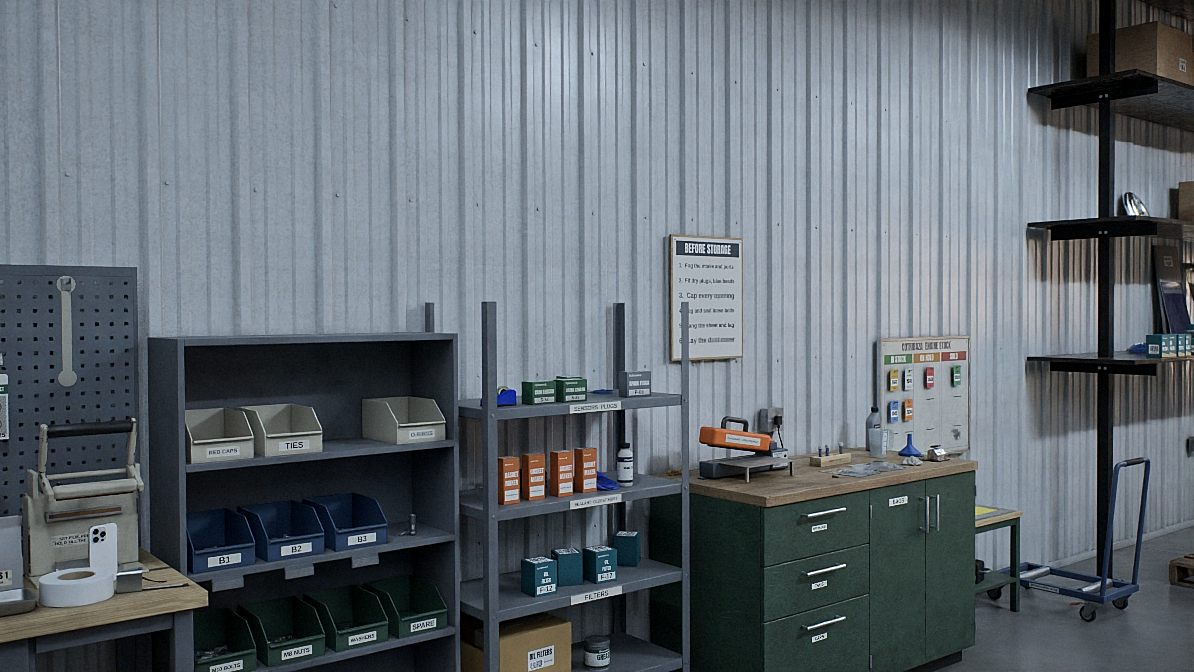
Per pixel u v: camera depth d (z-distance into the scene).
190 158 3.071
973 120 5.602
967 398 5.567
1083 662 4.574
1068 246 6.262
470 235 3.650
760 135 4.592
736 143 4.501
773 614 3.739
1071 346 6.334
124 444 2.917
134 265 2.978
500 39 3.741
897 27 5.205
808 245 4.790
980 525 5.091
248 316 3.165
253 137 3.188
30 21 2.806
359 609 3.312
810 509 3.859
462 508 3.369
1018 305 5.947
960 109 5.549
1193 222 5.906
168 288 3.037
